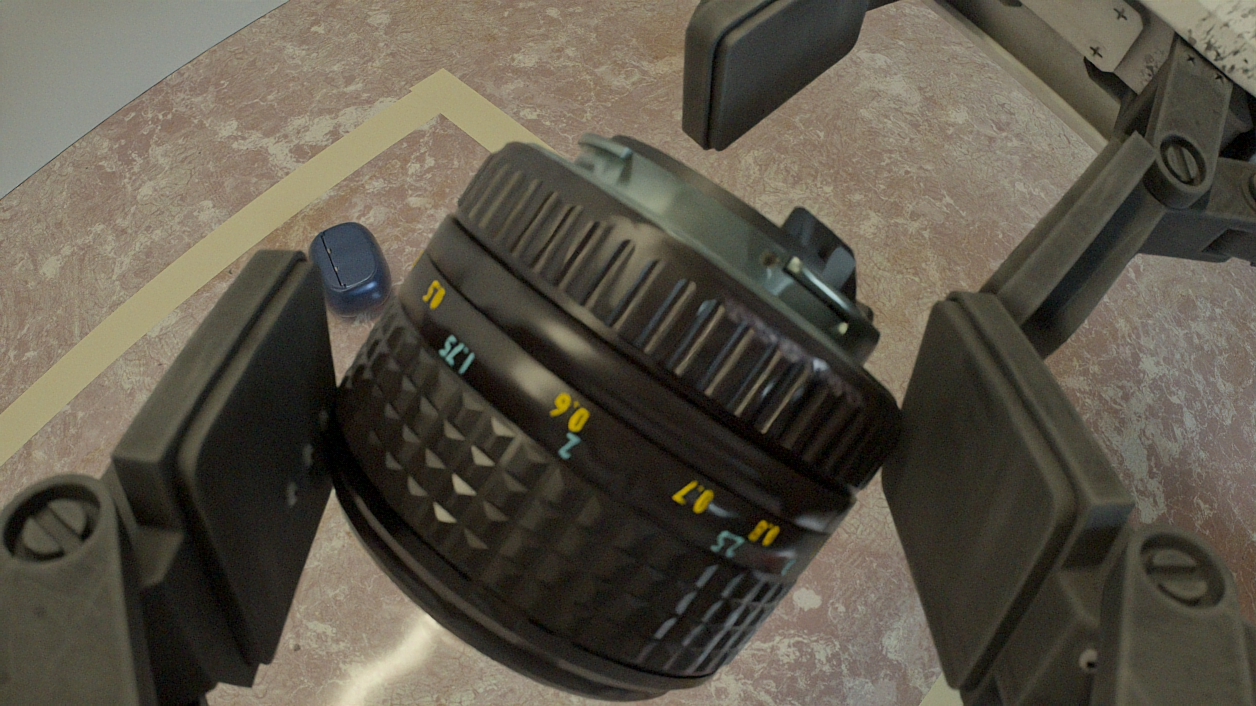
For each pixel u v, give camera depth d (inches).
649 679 3.34
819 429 3.15
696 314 2.93
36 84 18.88
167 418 2.39
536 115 23.27
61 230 19.81
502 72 24.06
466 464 3.08
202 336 2.80
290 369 3.23
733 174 22.91
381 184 21.51
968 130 25.23
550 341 3.02
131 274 19.36
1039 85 5.78
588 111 23.55
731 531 3.14
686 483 3.02
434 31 24.79
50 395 17.39
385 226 20.85
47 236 19.66
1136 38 4.75
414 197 21.39
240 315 2.94
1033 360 3.10
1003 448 2.91
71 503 2.16
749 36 4.31
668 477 3.01
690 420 2.97
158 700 2.36
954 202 23.47
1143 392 20.91
